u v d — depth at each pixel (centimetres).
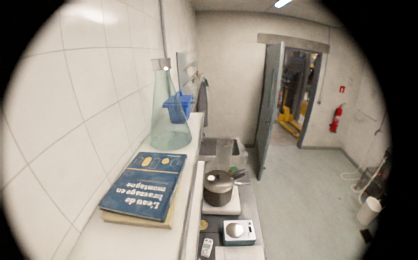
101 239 26.5
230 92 289.3
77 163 28.2
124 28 39.7
